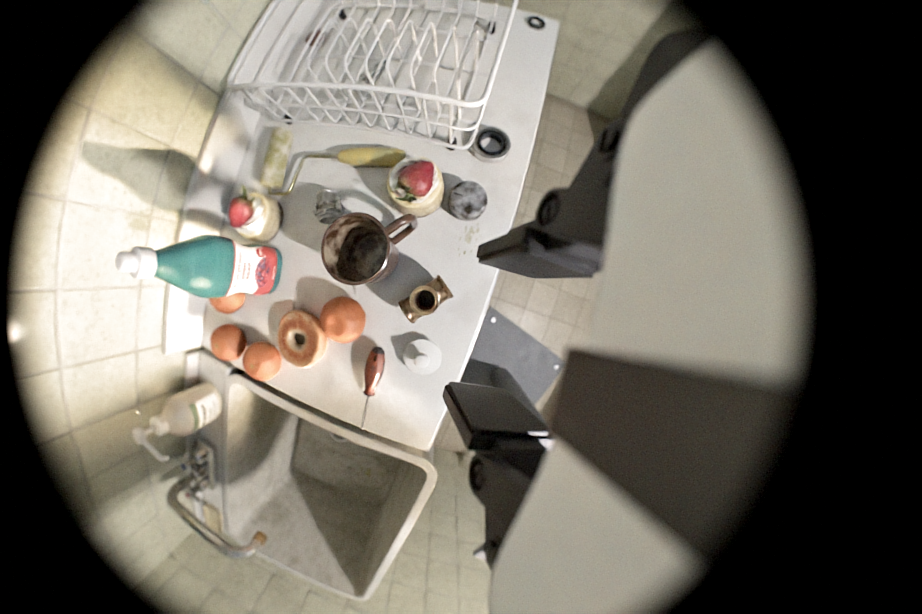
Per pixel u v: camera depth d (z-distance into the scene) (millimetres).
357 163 313
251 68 278
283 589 386
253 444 500
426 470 349
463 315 326
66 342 166
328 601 395
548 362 1133
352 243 316
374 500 726
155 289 286
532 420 75
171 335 319
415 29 279
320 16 318
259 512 543
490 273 318
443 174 316
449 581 524
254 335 372
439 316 330
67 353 168
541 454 59
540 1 573
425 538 672
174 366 350
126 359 254
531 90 288
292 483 692
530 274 94
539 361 1139
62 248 147
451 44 297
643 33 501
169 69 183
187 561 342
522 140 298
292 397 402
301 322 329
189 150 266
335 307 295
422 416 343
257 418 498
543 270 79
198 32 186
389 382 346
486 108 300
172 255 180
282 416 614
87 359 195
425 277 329
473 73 297
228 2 192
